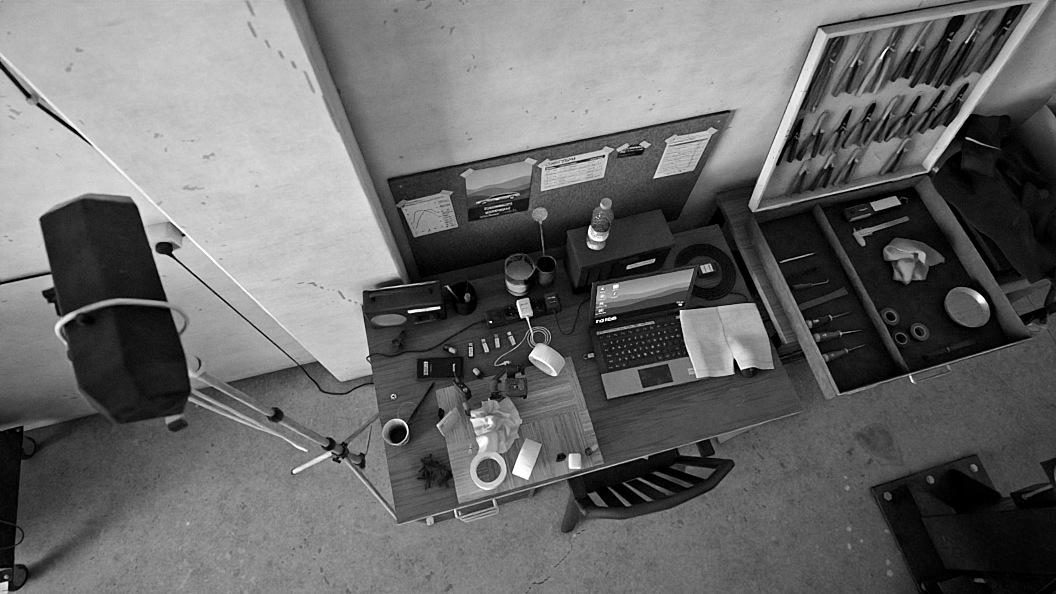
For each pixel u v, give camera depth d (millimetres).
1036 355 2729
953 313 1937
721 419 1821
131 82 956
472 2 1147
